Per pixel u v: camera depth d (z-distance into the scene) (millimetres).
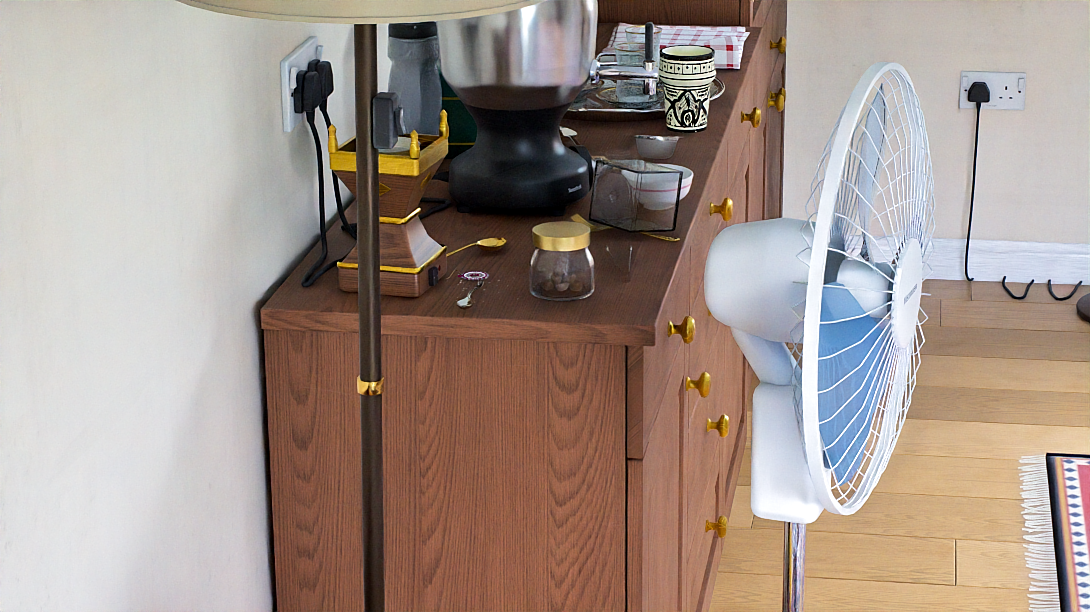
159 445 2421
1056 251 5506
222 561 2661
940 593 3957
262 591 2832
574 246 2703
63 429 2144
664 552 3019
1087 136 5425
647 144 3287
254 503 2782
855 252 5581
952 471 4458
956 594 3953
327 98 2922
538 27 2952
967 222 5532
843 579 4015
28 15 2018
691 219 3032
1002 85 5409
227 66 2601
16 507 2038
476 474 2741
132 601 2356
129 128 2288
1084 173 5453
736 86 3728
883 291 2174
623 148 3372
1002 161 5474
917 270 2278
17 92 2001
